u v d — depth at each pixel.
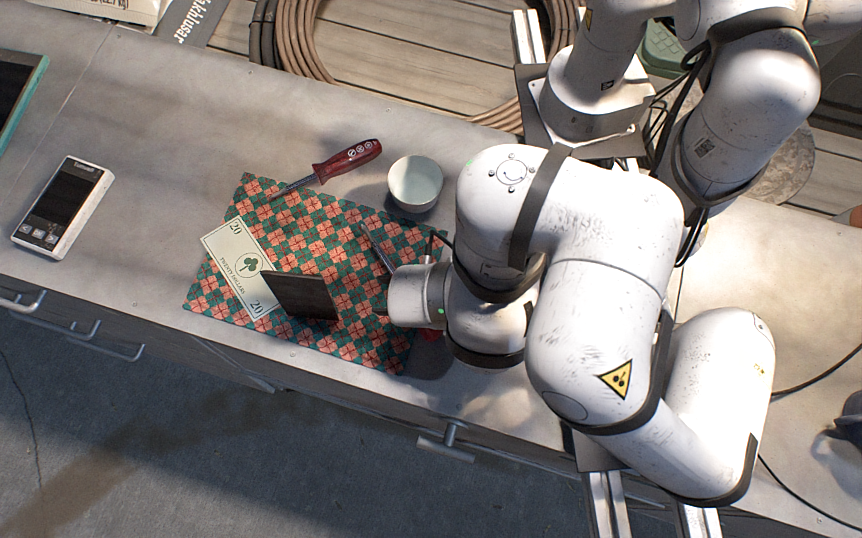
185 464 1.705
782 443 0.799
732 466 0.462
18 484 1.680
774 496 0.775
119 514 1.657
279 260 0.877
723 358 0.506
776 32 0.465
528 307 0.527
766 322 0.858
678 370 0.531
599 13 0.708
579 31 0.773
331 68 1.634
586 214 0.402
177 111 0.968
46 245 0.857
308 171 0.933
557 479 1.705
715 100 0.498
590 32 0.744
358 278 0.868
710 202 0.555
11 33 1.018
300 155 0.943
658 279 0.391
